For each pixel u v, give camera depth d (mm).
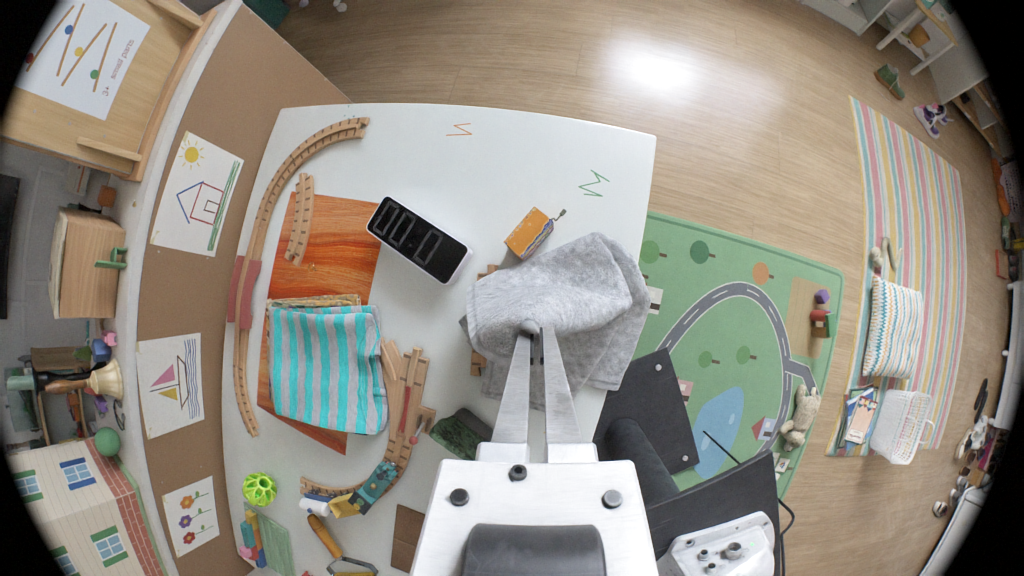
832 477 755
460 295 444
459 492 85
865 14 652
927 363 665
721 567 266
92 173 822
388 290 463
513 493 86
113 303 322
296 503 481
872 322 738
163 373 392
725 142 919
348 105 500
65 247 213
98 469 268
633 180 412
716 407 880
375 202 475
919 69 607
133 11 189
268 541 483
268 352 475
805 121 856
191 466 441
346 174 489
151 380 365
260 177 530
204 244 461
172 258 396
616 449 771
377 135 483
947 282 647
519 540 62
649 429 904
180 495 398
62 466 191
